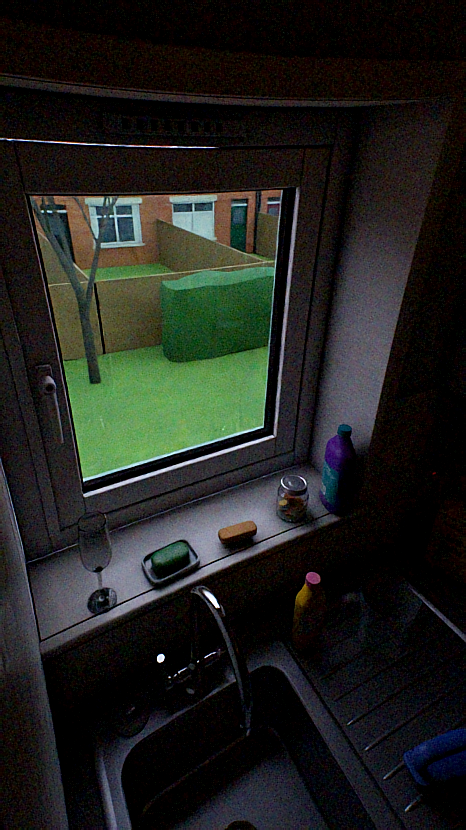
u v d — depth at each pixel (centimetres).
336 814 98.9
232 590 113.5
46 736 54.6
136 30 56.2
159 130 78.7
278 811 104.0
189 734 103.9
